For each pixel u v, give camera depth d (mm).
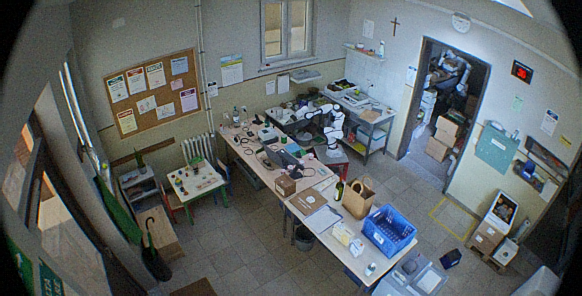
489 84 2666
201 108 3484
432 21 2994
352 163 4450
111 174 2813
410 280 2031
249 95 3871
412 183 4072
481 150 2914
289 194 2812
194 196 3155
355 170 4314
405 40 3497
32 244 486
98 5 1959
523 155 2506
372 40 3991
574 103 1626
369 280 2048
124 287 1869
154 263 2419
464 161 3378
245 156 3327
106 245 1899
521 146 2505
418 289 1945
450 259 2723
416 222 3450
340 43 4367
